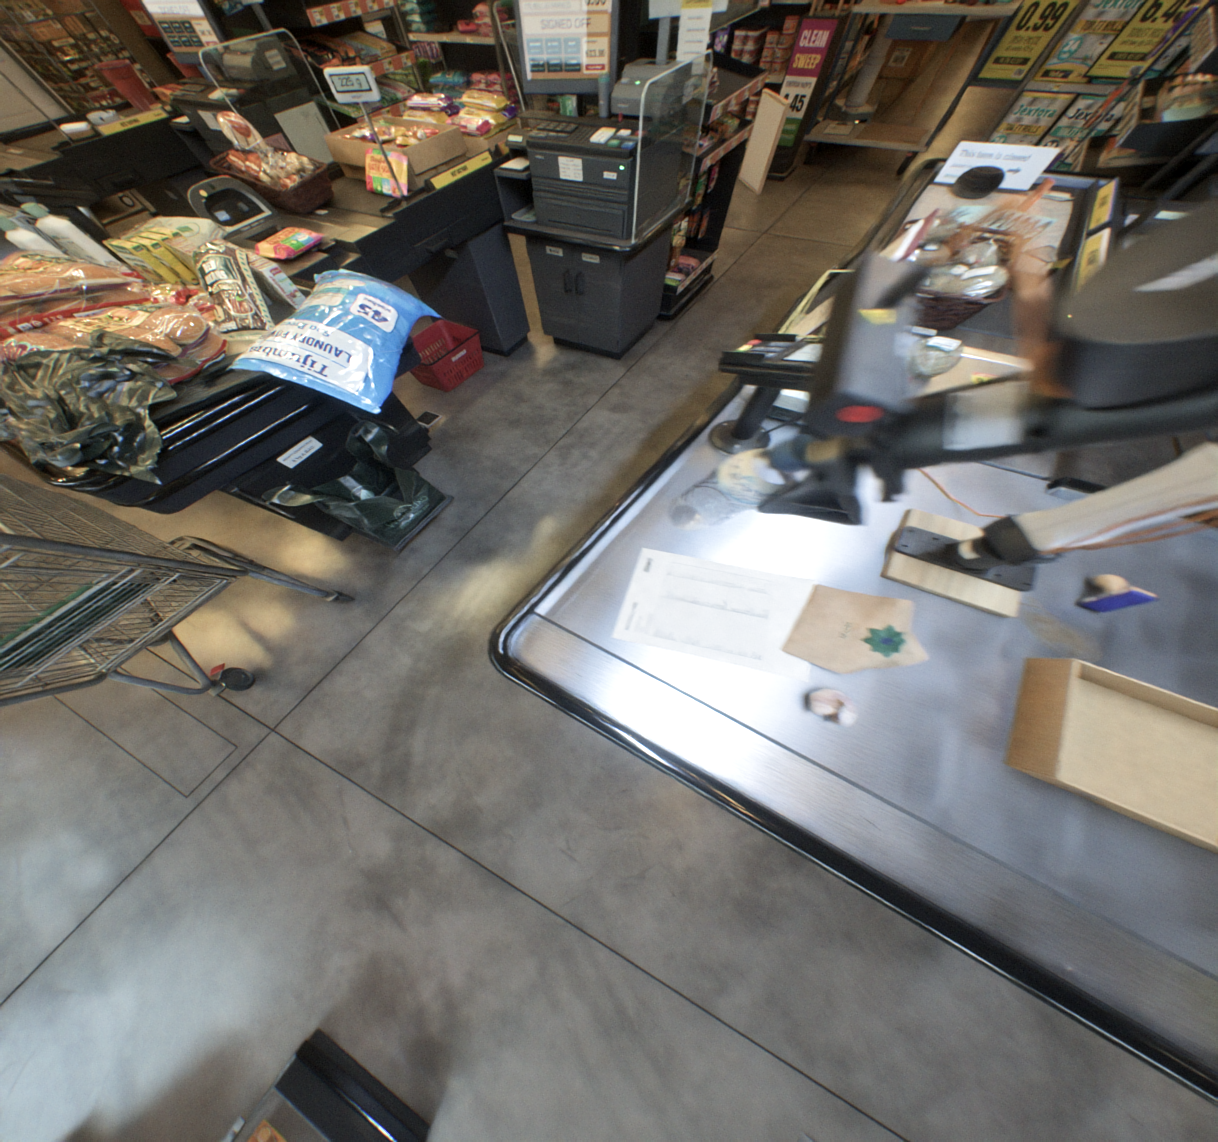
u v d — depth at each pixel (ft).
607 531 2.029
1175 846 1.386
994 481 2.178
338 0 5.776
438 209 4.308
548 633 1.897
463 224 4.657
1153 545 1.952
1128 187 3.674
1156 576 1.873
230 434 2.790
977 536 1.777
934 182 3.942
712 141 5.328
